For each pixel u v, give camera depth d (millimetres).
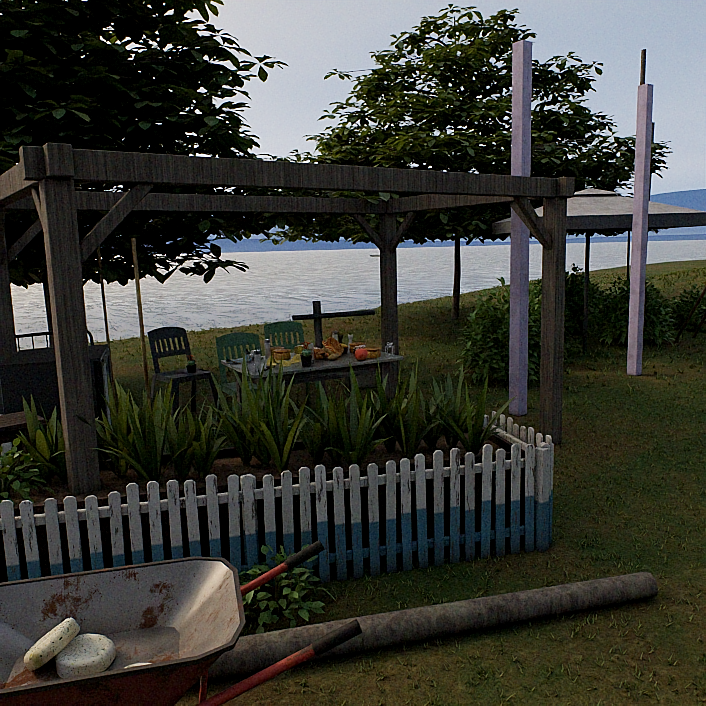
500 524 2962
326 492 2832
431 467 2941
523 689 2088
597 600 2500
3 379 3566
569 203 7568
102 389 3725
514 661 2229
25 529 2449
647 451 4413
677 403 5688
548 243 4394
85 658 1674
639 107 6536
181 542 2605
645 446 4522
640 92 6511
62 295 2643
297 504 2806
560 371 4568
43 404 3642
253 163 3073
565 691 2073
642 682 2105
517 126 5089
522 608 2426
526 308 5314
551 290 4459
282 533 2808
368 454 2908
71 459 2733
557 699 2038
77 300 2678
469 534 2929
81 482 2767
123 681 1453
